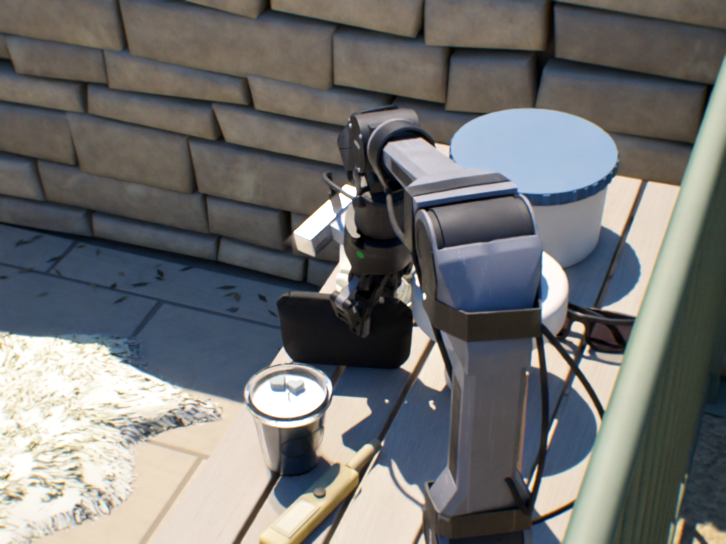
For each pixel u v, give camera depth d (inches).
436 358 58.40
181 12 102.03
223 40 101.99
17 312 111.88
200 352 107.00
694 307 57.62
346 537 49.85
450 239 36.79
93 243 120.96
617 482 33.98
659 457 53.03
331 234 53.20
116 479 94.28
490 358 37.36
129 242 118.73
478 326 36.80
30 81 112.25
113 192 115.67
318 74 100.52
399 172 42.97
